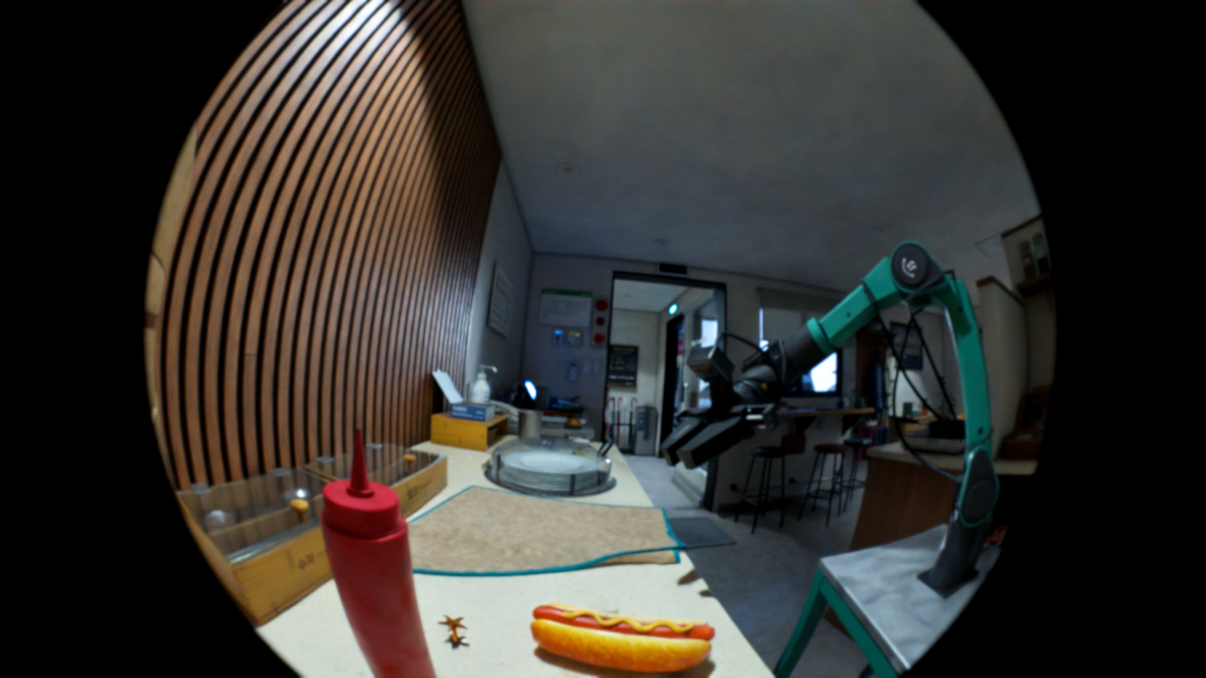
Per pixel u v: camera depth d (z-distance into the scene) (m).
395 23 0.437
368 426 0.661
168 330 0.122
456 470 0.754
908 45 0.431
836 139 1.116
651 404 5.848
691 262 2.955
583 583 0.337
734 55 0.845
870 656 0.125
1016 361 0.483
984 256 1.442
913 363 3.127
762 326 2.967
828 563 0.328
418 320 0.931
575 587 0.326
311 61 0.268
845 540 1.743
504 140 1.457
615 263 3.021
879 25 0.436
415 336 0.918
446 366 1.188
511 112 1.256
